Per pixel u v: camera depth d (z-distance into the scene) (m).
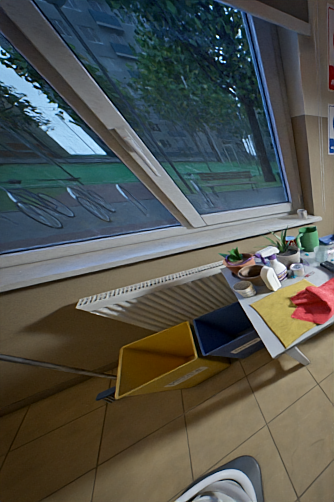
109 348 0.906
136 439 0.766
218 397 0.900
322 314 0.558
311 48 0.556
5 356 0.568
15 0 0.337
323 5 0.508
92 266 0.595
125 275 0.709
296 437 0.778
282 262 0.755
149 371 0.784
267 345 0.482
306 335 0.510
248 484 0.612
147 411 0.848
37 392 0.848
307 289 0.619
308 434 0.787
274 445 0.756
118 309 0.708
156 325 0.880
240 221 0.935
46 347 0.728
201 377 0.902
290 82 0.637
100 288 0.690
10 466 0.696
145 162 0.553
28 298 0.588
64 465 0.700
